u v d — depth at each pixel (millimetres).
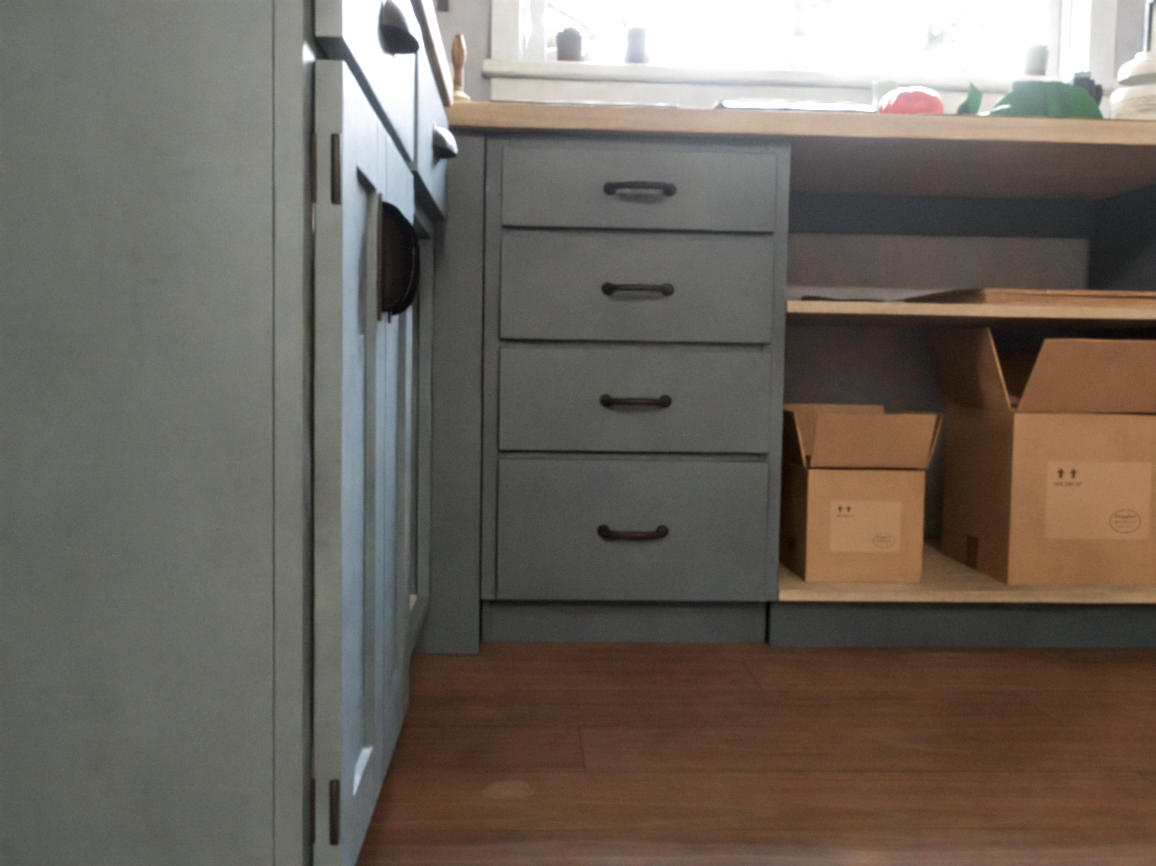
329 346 723
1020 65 2342
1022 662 1801
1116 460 1881
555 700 1557
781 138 1764
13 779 706
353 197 760
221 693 709
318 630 735
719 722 1473
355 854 814
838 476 1870
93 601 701
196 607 704
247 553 703
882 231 2332
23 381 690
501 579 1771
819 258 2365
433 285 1676
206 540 702
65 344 689
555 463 1763
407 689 1172
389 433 983
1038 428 1871
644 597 1785
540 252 1740
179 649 705
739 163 1746
